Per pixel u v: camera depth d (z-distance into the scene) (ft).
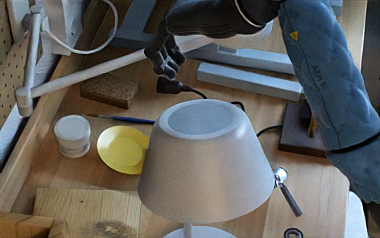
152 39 3.248
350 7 6.025
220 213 3.362
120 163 4.773
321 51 2.822
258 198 3.443
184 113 3.541
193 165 3.325
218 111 3.530
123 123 5.083
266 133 5.041
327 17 2.826
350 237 5.387
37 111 4.824
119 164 4.764
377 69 6.800
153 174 3.453
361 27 5.849
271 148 4.948
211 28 3.043
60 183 4.711
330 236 4.464
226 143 3.331
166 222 4.515
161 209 3.431
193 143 3.315
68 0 4.966
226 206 3.363
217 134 3.339
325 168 4.835
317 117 2.949
